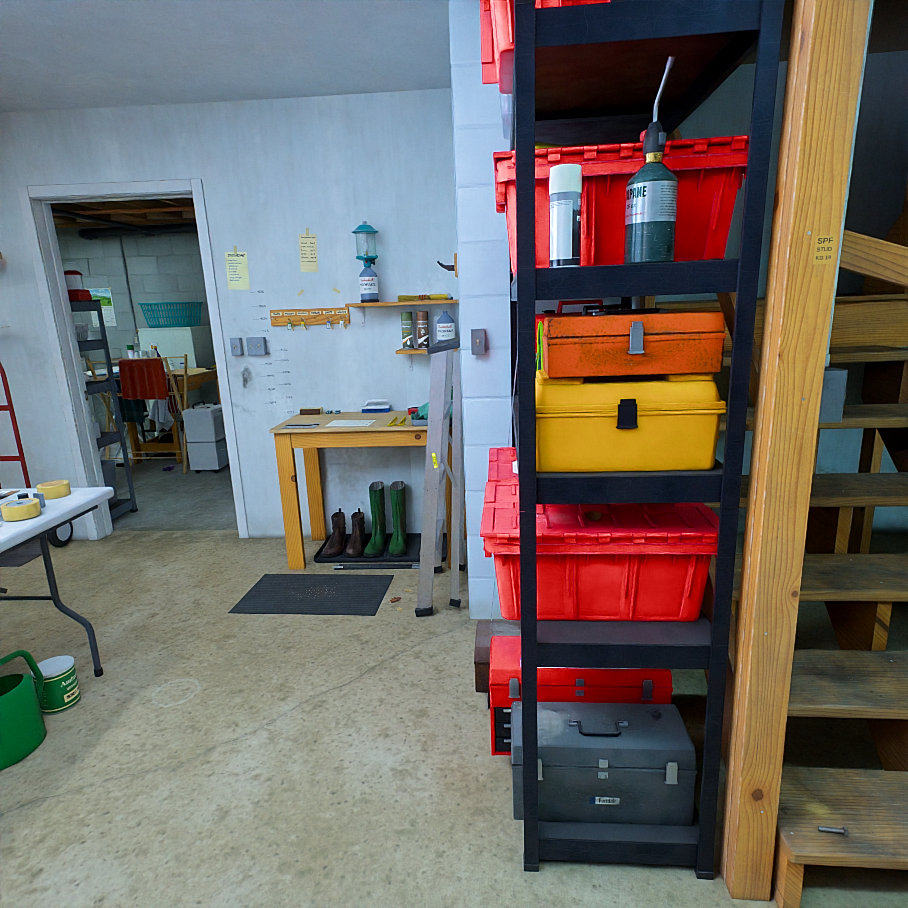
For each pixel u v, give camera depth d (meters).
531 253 1.213
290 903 1.530
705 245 1.361
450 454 3.219
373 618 2.878
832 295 1.148
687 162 1.288
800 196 1.110
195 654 2.639
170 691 2.391
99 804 1.862
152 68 2.858
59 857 1.691
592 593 1.501
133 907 1.541
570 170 1.228
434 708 2.226
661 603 1.495
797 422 1.209
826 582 1.795
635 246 1.237
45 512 2.196
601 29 1.119
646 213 1.210
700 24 1.107
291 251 3.495
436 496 2.746
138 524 4.290
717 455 3.610
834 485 2.034
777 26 1.092
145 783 1.934
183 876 1.615
